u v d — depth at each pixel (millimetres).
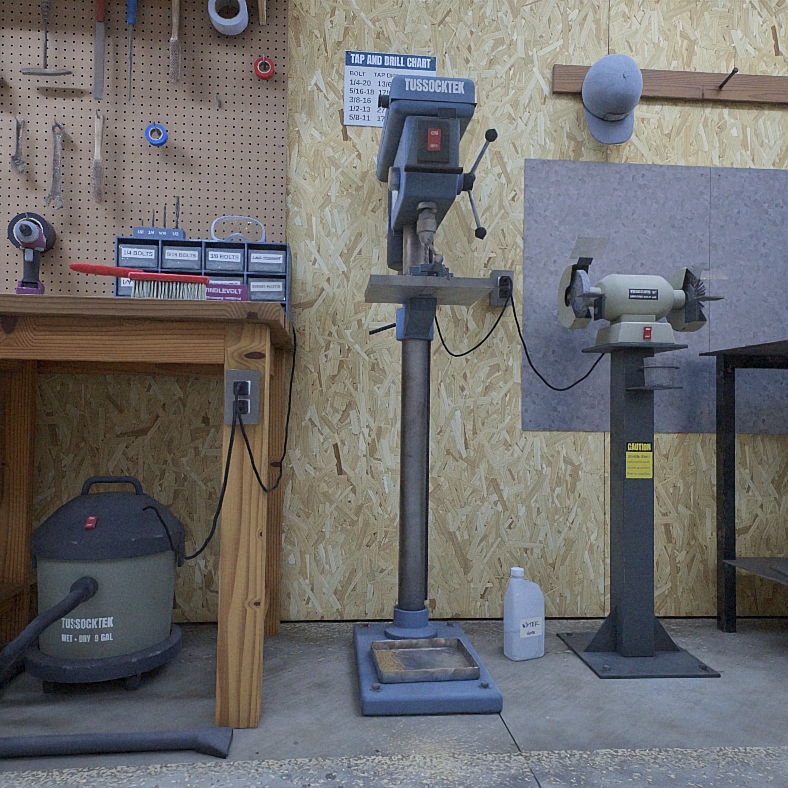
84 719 1424
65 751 1267
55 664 1495
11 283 1987
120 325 1385
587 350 1914
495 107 2165
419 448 1834
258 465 1404
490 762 1270
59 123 1985
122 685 1597
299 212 2096
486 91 2163
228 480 1397
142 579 1564
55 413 2011
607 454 2169
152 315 1344
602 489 2164
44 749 1262
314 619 2066
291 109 2103
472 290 1603
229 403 1355
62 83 2017
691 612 2181
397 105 1589
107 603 1521
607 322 2178
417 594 1823
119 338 1384
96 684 1602
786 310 2237
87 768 1234
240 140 2061
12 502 1889
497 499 2130
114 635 1530
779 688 1649
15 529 1887
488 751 1310
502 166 2162
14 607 1882
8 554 1884
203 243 1868
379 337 2109
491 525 2126
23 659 1676
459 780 1206
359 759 1272
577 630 2046
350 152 2116
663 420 2187
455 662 1640
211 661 1745
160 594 1614
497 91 2167
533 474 2144
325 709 1479
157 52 2045
